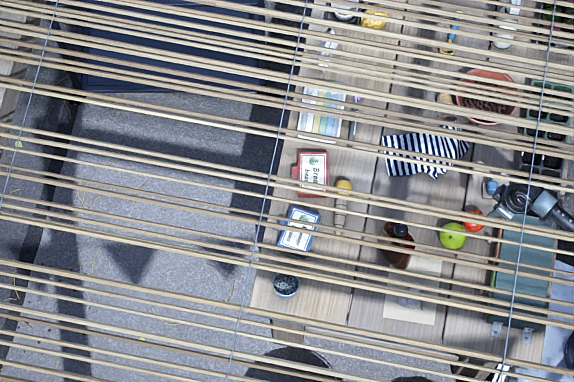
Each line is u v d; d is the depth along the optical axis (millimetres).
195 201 1526
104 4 3549
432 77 1578
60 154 4150
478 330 3172
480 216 1519
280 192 3286
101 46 1589
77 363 3933
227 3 1605
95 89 4098
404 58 3406
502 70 1579
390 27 3435
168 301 3996
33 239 4059
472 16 1599
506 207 2849
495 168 1538
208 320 3977
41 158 4146
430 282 3210
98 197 4101
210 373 1460
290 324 3673
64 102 4208
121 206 4095
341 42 1592
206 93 1567
